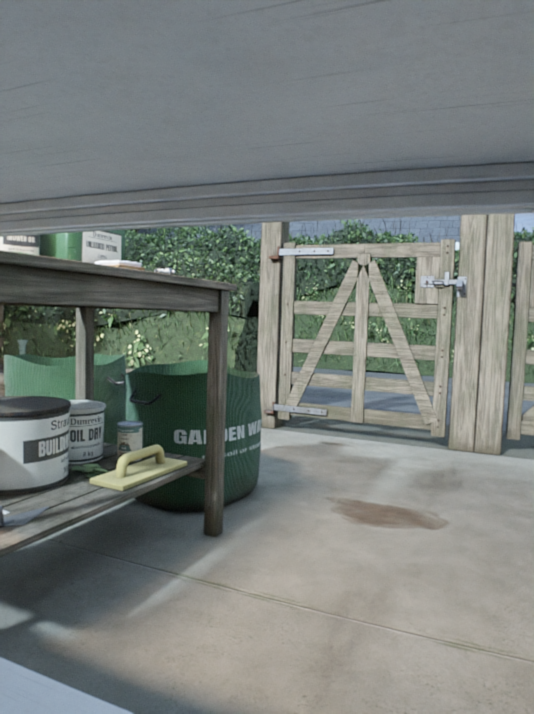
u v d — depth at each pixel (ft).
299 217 1.500
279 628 3.777
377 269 9.641
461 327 9.201
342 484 7.224
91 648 3.450
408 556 5.028
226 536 5.375
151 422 6.016
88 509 3.929
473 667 3.369
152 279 4.118
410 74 0.807
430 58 0.753
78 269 3.403
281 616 3.935
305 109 0.964
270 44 0.733
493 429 9.078
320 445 9.444
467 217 9.062
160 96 0.924
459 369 9.252
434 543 5.342
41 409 4.278
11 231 1.875
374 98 0.903
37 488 4.250
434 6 0.624
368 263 9.701
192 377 5.831
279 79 0.844
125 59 0.787
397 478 7.573
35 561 4.645
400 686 3.179
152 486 4.594
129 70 0.824
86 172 1.445
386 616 3.971
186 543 5.172
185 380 5.831
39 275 3.193
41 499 4.093
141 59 0.786
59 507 3.942
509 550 5.200
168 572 4.579
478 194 1.253
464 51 0.727
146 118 1.032
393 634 3.735
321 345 10.142
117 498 4.193
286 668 3.330
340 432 10.595
